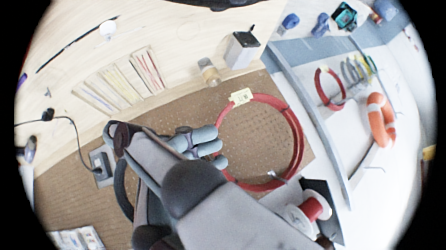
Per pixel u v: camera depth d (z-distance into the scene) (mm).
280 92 668
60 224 285
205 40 433
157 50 372
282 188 556
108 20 194
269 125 609
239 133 581
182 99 592
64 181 381
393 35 1512
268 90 661
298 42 852
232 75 650
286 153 582
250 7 360
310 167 599
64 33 136
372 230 505
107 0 154
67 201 353
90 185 418
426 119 1196
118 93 411
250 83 659
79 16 136
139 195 52
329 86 775
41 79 154
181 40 385
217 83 535
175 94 586
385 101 686
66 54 179
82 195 391
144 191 53
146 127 62
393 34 1497
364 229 509
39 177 321
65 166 406
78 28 157
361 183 608
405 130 913
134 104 549
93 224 360
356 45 1055
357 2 535
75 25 145
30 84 126
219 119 491
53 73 180
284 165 565
